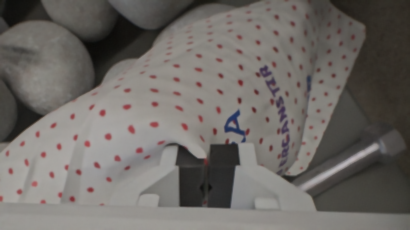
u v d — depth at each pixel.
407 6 0.833
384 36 0.855
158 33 0.235
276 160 0.133
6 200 0.124
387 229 0.053
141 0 0.164
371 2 0.852
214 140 0.107
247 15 0.132
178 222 0.061
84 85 0.214
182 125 0.095
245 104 0.115
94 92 0.110
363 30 0.199
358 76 0.883
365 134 0.198
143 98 0.100
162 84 0.105
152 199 0.080
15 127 0.277
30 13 0.259
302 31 0.137
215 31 0.128
